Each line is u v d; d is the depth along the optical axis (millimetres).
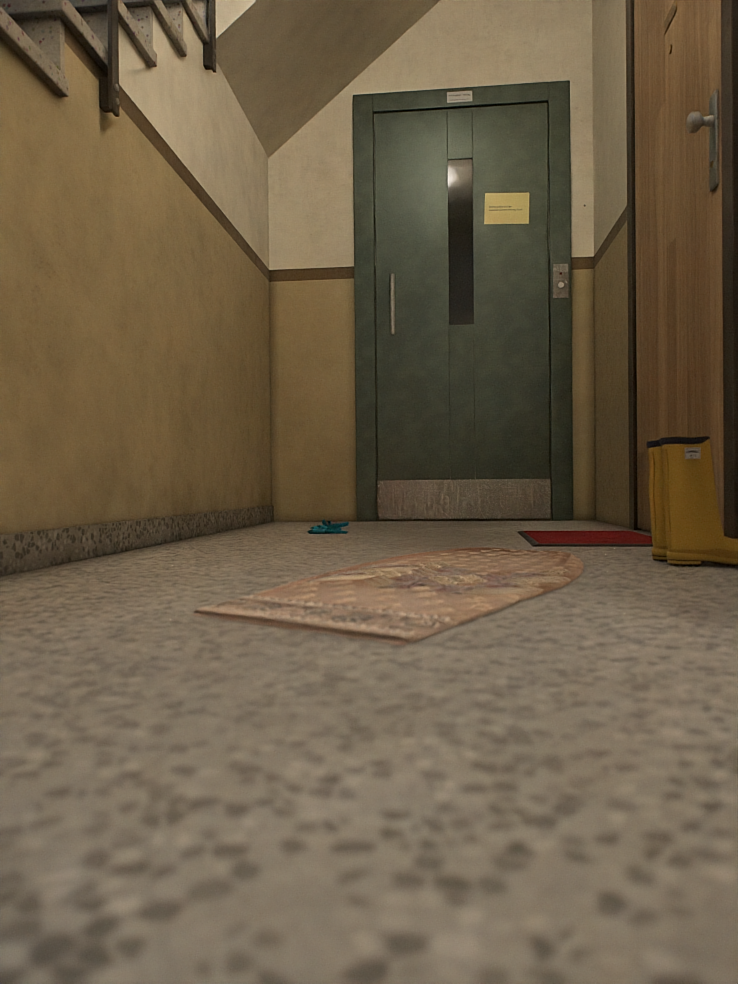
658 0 2344
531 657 697
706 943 260
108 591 1180
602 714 522
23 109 1506
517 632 817
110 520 1881
